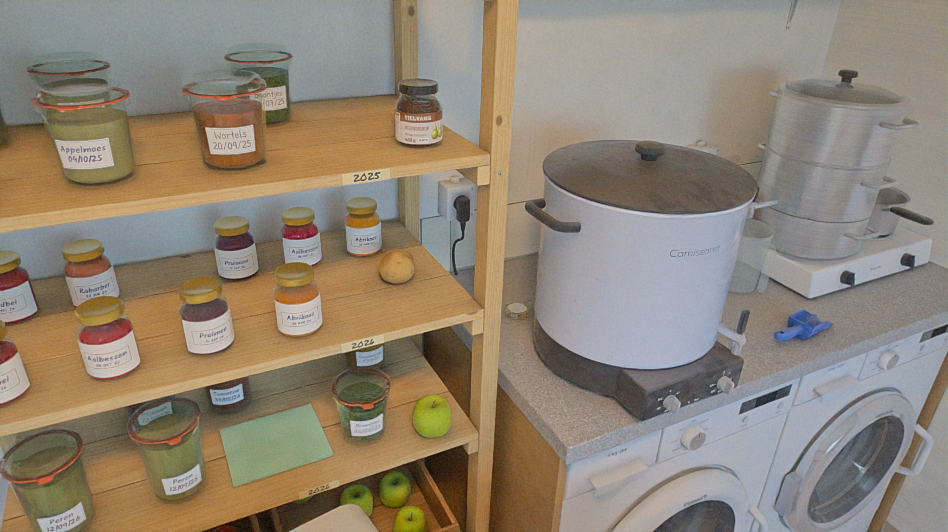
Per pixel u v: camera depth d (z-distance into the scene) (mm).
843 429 1547
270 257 1279
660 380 1112
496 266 1102
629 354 1120
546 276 1184
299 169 915
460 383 1471
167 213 1249
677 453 1299
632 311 1081
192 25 1133
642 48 1588
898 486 1921
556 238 1126
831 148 1410
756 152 1939
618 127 1660
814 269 1510
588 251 1072
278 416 1279
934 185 1696
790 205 1504
